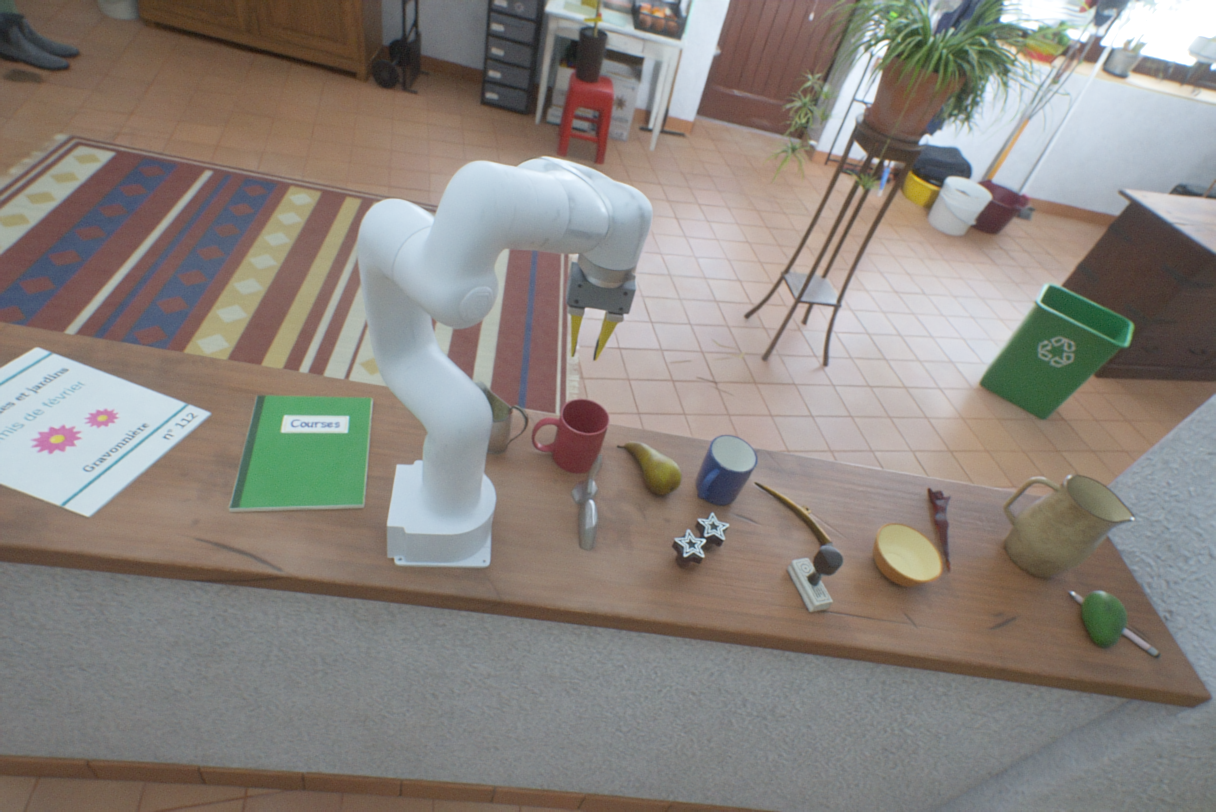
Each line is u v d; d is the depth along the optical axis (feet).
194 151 10.958
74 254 8.694
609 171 13.847
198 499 3.110
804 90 16.716
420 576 3.071
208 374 3.635
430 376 2.681
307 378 3.765
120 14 13.574
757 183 15.052
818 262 9.475
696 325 10.643
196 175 10.489
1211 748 3.933
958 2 14.014
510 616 3.166
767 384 9.966
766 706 4.182
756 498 3.864
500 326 9.543
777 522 3.770
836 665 3.802
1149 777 4.260
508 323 9.630
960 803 5.196
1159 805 4.583
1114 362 11.987
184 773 4.914
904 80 7.837
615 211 2.590
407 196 11.448
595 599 3.180
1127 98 15.687
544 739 4.580
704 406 9.303
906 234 14.832
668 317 10.630
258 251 9.535
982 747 4.534
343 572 3.007
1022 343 10.462
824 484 4.068
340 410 3.620
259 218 10.079
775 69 16.423
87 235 8.996
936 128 15.085
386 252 2.233
